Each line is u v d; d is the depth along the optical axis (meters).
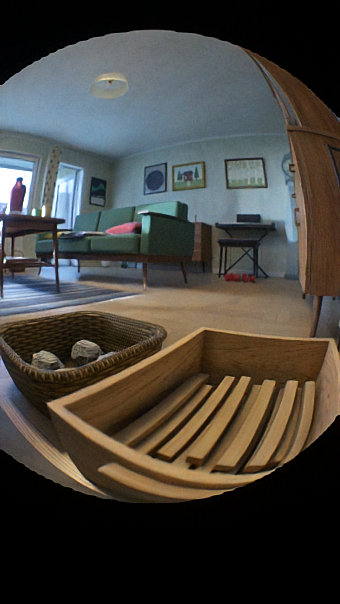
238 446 0.140
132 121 3.216
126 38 0.966
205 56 1.344
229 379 0.314
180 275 3.196
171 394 0.263
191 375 0.348
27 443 0.178
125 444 0.159
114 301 1.327
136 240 1.710
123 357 0.329
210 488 0.059
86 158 4.403
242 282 2.420
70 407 0.152
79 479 0.133
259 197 3.270
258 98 2.042
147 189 4.467
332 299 1.224
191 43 1.067
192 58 1.444
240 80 1.725
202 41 0.952
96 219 2.797
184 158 3.991
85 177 4.458
